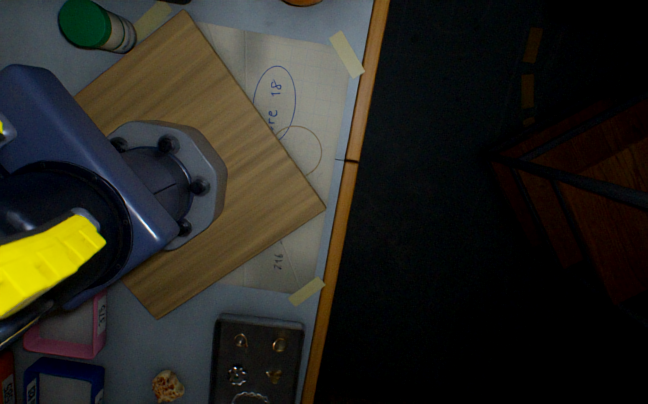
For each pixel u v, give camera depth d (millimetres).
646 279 964
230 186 454
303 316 513
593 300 1507
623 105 1069
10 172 262
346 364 1583
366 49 429
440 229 1433
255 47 428
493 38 1264
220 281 500
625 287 969
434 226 1430
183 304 509
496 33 1261
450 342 1556
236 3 417
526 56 1278
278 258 492
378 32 424
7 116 252
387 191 1397
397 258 1463
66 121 259
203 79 423
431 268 1474
